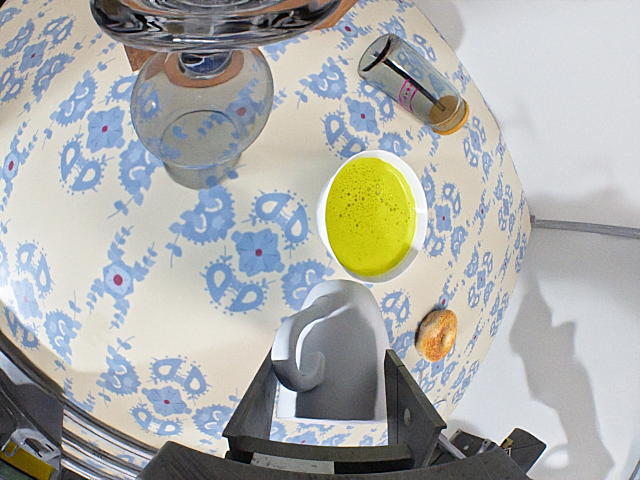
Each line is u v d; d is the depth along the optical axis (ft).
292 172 0.783
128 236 0.557
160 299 0.619
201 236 0.668
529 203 1.884
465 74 1.258
